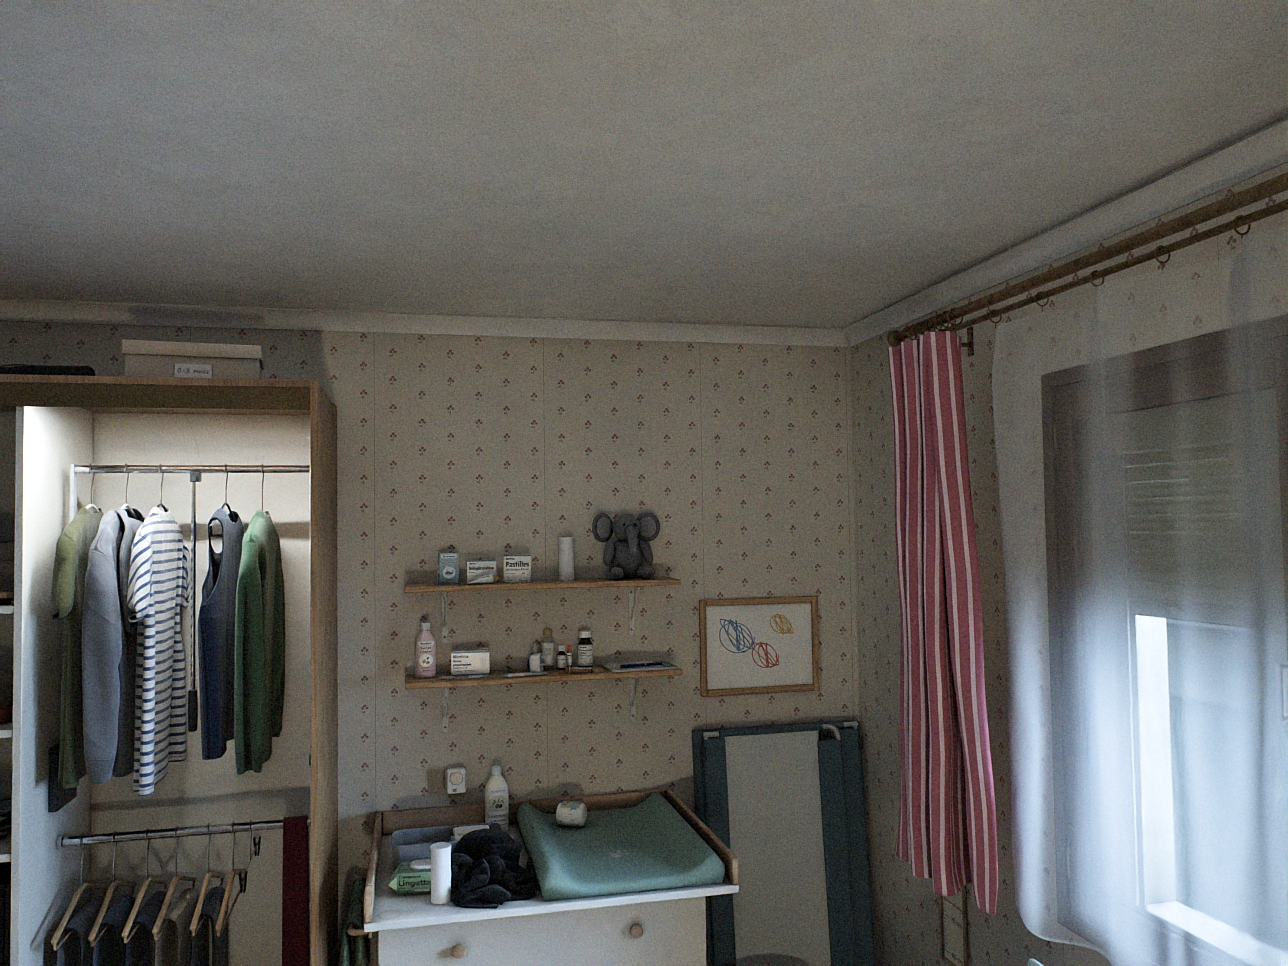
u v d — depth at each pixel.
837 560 3.380
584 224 2.174
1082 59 1.431
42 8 1.251
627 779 3.178
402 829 2.980
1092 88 1.527
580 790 3.141
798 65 1.436
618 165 1.822
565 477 3.172
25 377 2.265
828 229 2.237
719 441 3.299
